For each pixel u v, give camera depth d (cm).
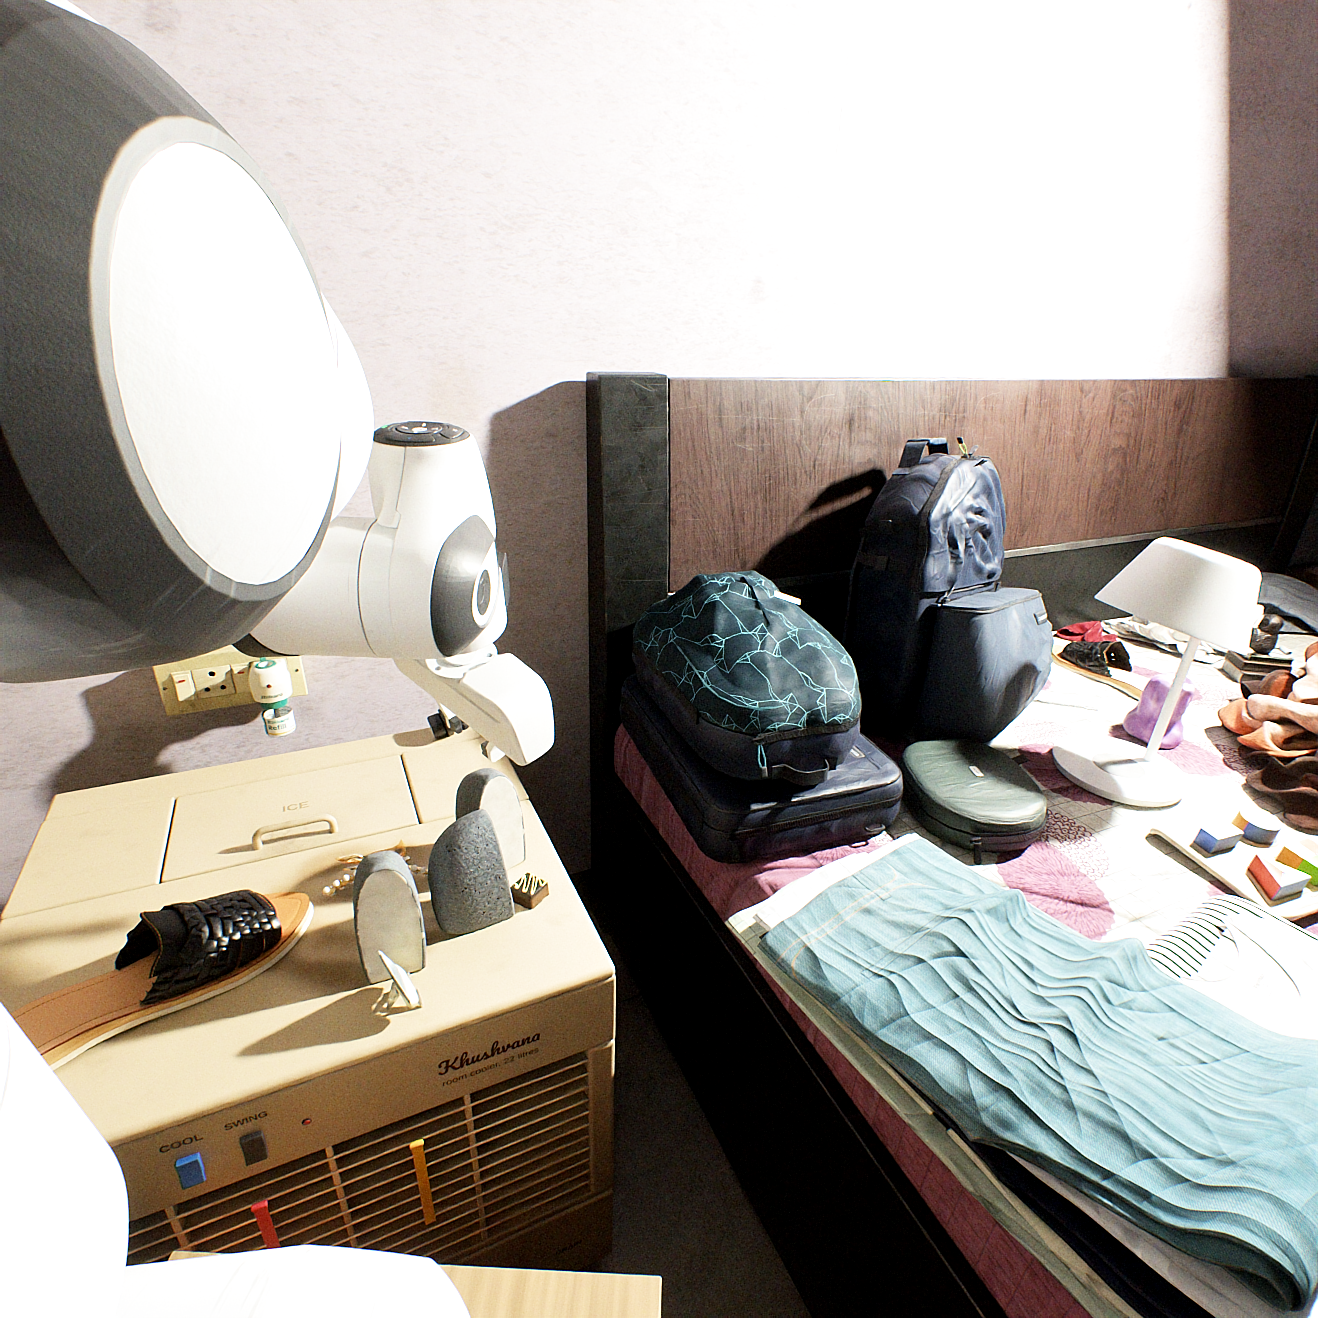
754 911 85.5
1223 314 163.7
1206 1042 62.9
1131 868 96.7
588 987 70.8
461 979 69.3
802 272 118.3
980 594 120.9
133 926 73.6
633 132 100.0
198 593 11.7
